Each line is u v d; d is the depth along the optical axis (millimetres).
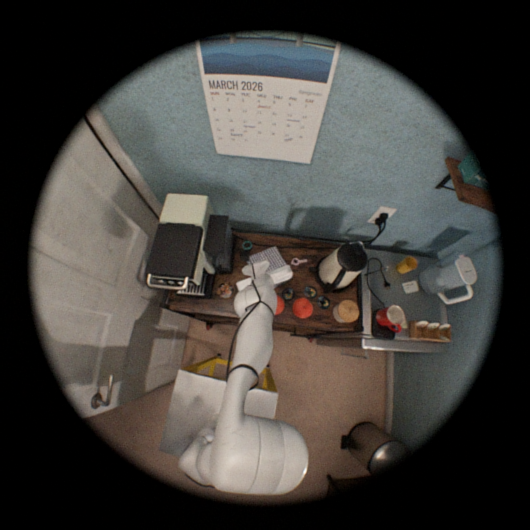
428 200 693
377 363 1635
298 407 1519
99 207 647
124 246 814
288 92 430
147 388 1075
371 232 956
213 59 369
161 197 878
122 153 627
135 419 1438
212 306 905
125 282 838
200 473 326
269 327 403
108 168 651
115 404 791
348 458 1391
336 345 1201
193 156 647
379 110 437
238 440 203
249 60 370
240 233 1025
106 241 705
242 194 809
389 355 1611
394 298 959
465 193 459
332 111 463
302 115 479
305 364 1624
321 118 480
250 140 565
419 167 569
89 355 653
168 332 1323
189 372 816
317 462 1383
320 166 634
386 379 1589
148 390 1087
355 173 639
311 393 1554
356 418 1494
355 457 1294
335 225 940
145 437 1397
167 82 421
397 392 1434
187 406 772
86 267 632
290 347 1664
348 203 784
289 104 457
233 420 224
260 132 538
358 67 354
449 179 578
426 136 469
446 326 870
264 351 347
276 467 195
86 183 581
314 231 1012
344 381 1587
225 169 692
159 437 1405
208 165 681
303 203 819
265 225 1011
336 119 481
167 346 1319
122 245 798
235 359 332
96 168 597
